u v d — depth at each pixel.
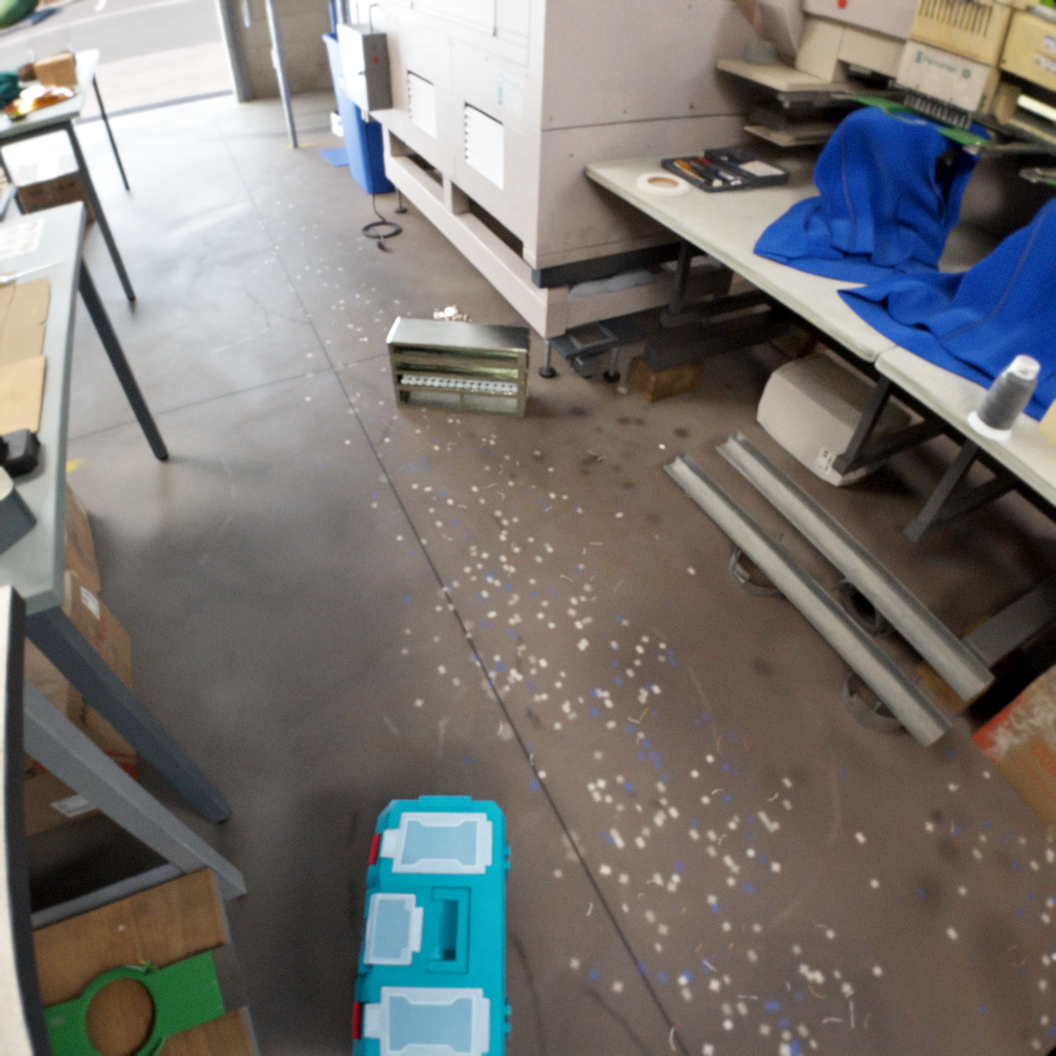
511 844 1.222
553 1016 1.023
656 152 1.778
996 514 1.865
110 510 1.804
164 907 0.928
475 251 2.451
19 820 0.435
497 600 1.617
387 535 1.760
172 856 0.907
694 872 1.189
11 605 0.548
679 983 1.058
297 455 1.978
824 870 1.187
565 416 2.136
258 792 1.275
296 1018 1.005
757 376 2.322
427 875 0.992
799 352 2.383
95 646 1.262
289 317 2.546
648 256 2.029
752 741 1.373
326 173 3.721
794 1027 1.003
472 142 1.999
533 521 1.806
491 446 2.024
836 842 1.223
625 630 1.564
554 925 1.124
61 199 3.111
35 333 1.011
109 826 1.208
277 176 3.698
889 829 1.238
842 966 1.068
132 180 3.741
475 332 2.006
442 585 1.646
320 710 1.404
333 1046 0.979
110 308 2.613
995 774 1.310
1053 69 0.969
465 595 1.626
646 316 2.596
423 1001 0.869
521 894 1.160
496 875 0.994
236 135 4.334
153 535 1.742
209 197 3.481
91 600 1.324
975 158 1.256
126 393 1.756
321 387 2.222
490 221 3.224
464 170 2.128
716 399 2.218
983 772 1.314
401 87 2.416
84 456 1.963
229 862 1.178
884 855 1.202
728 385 2.278
